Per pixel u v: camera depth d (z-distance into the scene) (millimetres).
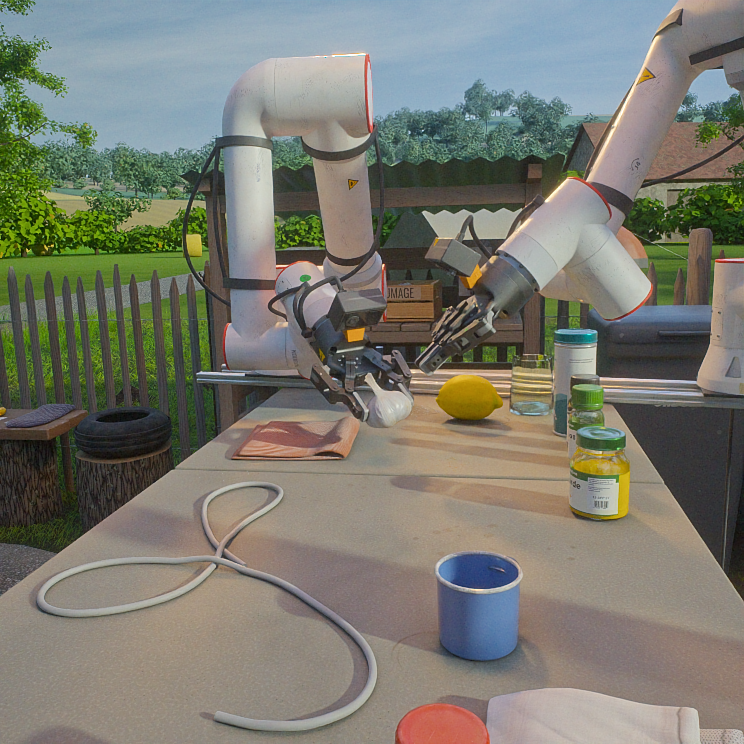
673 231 47134
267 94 1072
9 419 2988
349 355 975
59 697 471
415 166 2169
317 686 475
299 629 545
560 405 1025
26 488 2949
